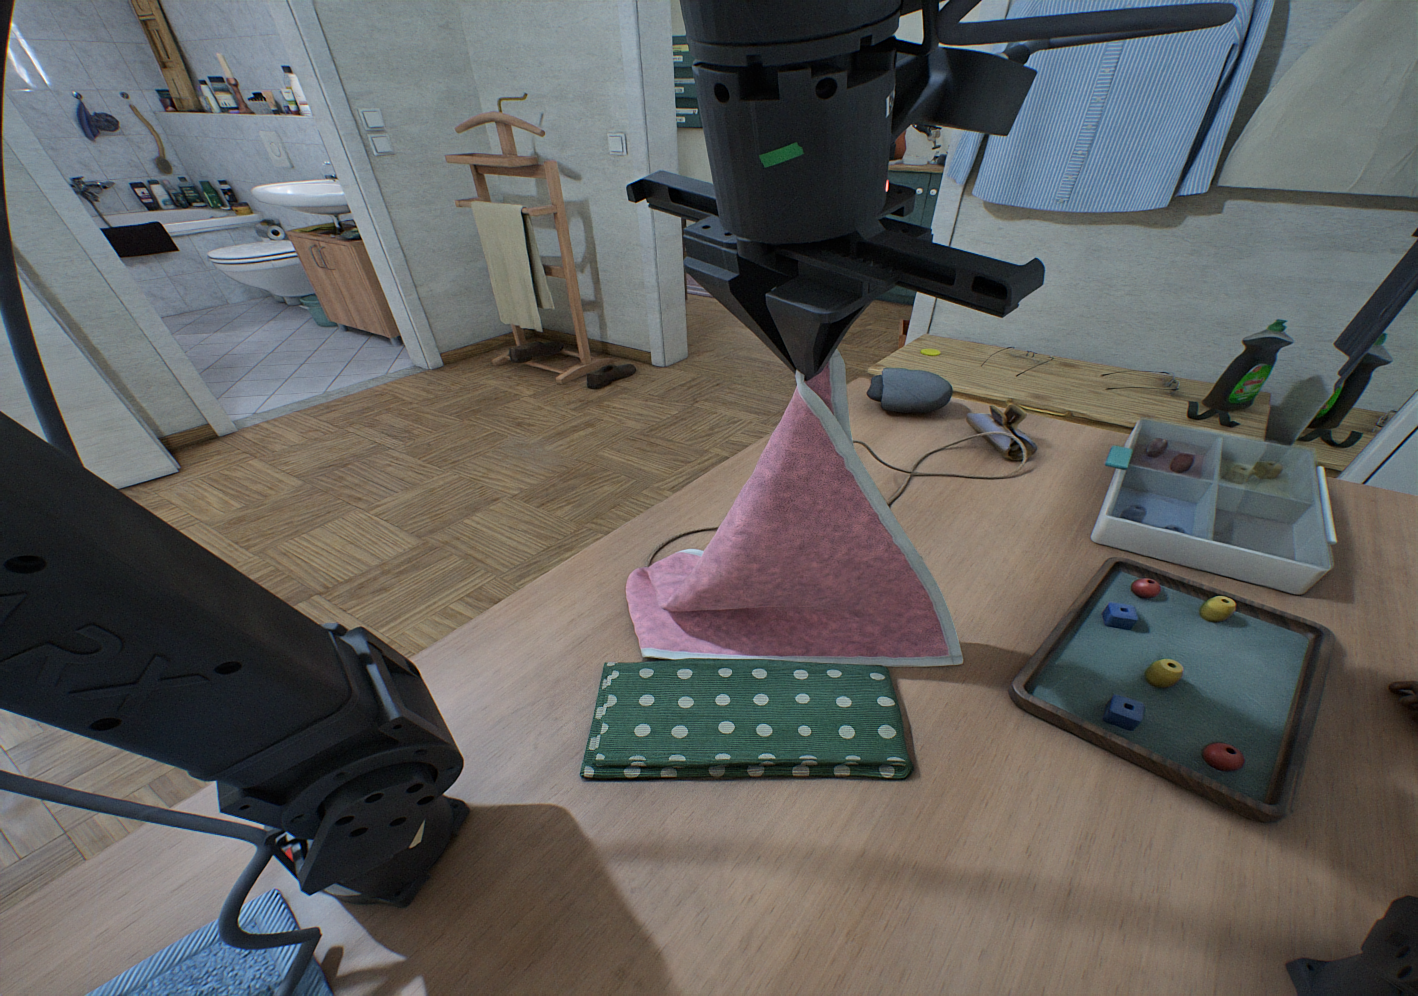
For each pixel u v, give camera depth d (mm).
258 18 2953
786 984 267
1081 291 1837
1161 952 276
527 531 1845
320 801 227
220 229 3610
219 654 174
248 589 204
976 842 317
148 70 3581
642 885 300
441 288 2791
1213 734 364
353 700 215
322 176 3181
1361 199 1426
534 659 419
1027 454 638
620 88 2209
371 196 2393
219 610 176
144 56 3545
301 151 3146
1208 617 437
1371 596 469
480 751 361
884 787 342
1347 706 386
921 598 405
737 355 3062
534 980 268
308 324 3481
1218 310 1692
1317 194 1458
